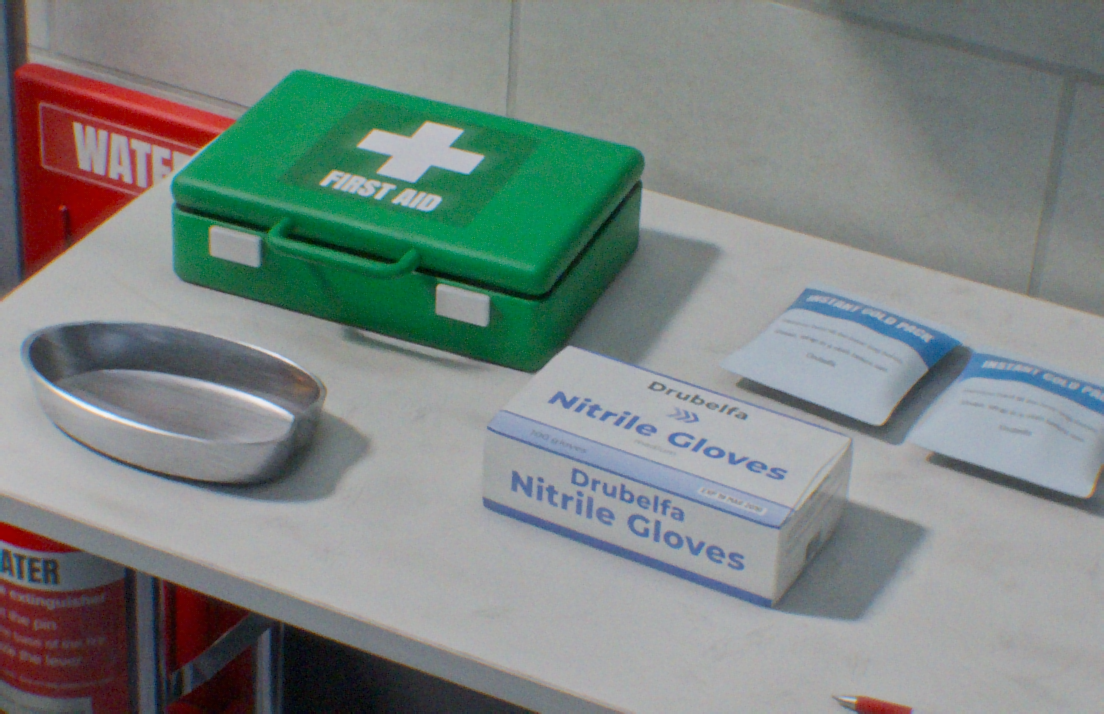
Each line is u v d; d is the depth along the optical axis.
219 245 2.033
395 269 1.954
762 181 2.205
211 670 2.179
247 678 2.669
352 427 1.925
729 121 2.193
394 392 1.965
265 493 1.854
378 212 2.001
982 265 2.152
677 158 2.231
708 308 2.083
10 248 2.591
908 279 2.134
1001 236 2.133
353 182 2.036
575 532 1.822
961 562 1.829
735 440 1.819
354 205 2.008
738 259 2.147
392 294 2.004
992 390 1.952
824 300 2.048
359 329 2.033
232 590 1.785
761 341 2.001
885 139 2.138
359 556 1.801
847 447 1.820
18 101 2.452
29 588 2.411
